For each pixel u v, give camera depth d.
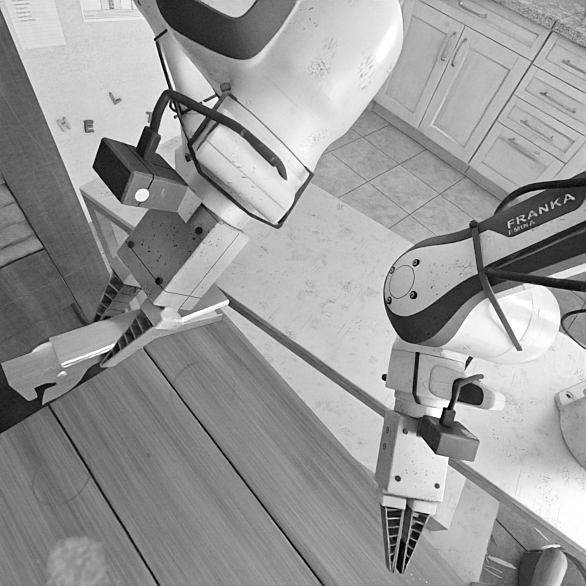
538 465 0.594
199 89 0.596
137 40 1.277
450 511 0.986
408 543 0.427
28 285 0.485
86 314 0.601
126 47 1.268
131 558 0.439
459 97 2.205
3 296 0.469
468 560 1.020
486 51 1.990
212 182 0.268
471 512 1.091
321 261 0.752
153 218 0.299
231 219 0.287
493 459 0.586
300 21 0.242
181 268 0.281
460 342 0.329
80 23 1.133
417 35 2.200
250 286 0.686
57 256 0.488
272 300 0.678
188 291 0.305
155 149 0.235
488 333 0.324
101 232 0.832
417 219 2.135
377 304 0.717
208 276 0.310
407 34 2.243
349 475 0.535
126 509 0.465
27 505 0.449
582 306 1.982
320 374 1.137
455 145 2.364
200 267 0.294
